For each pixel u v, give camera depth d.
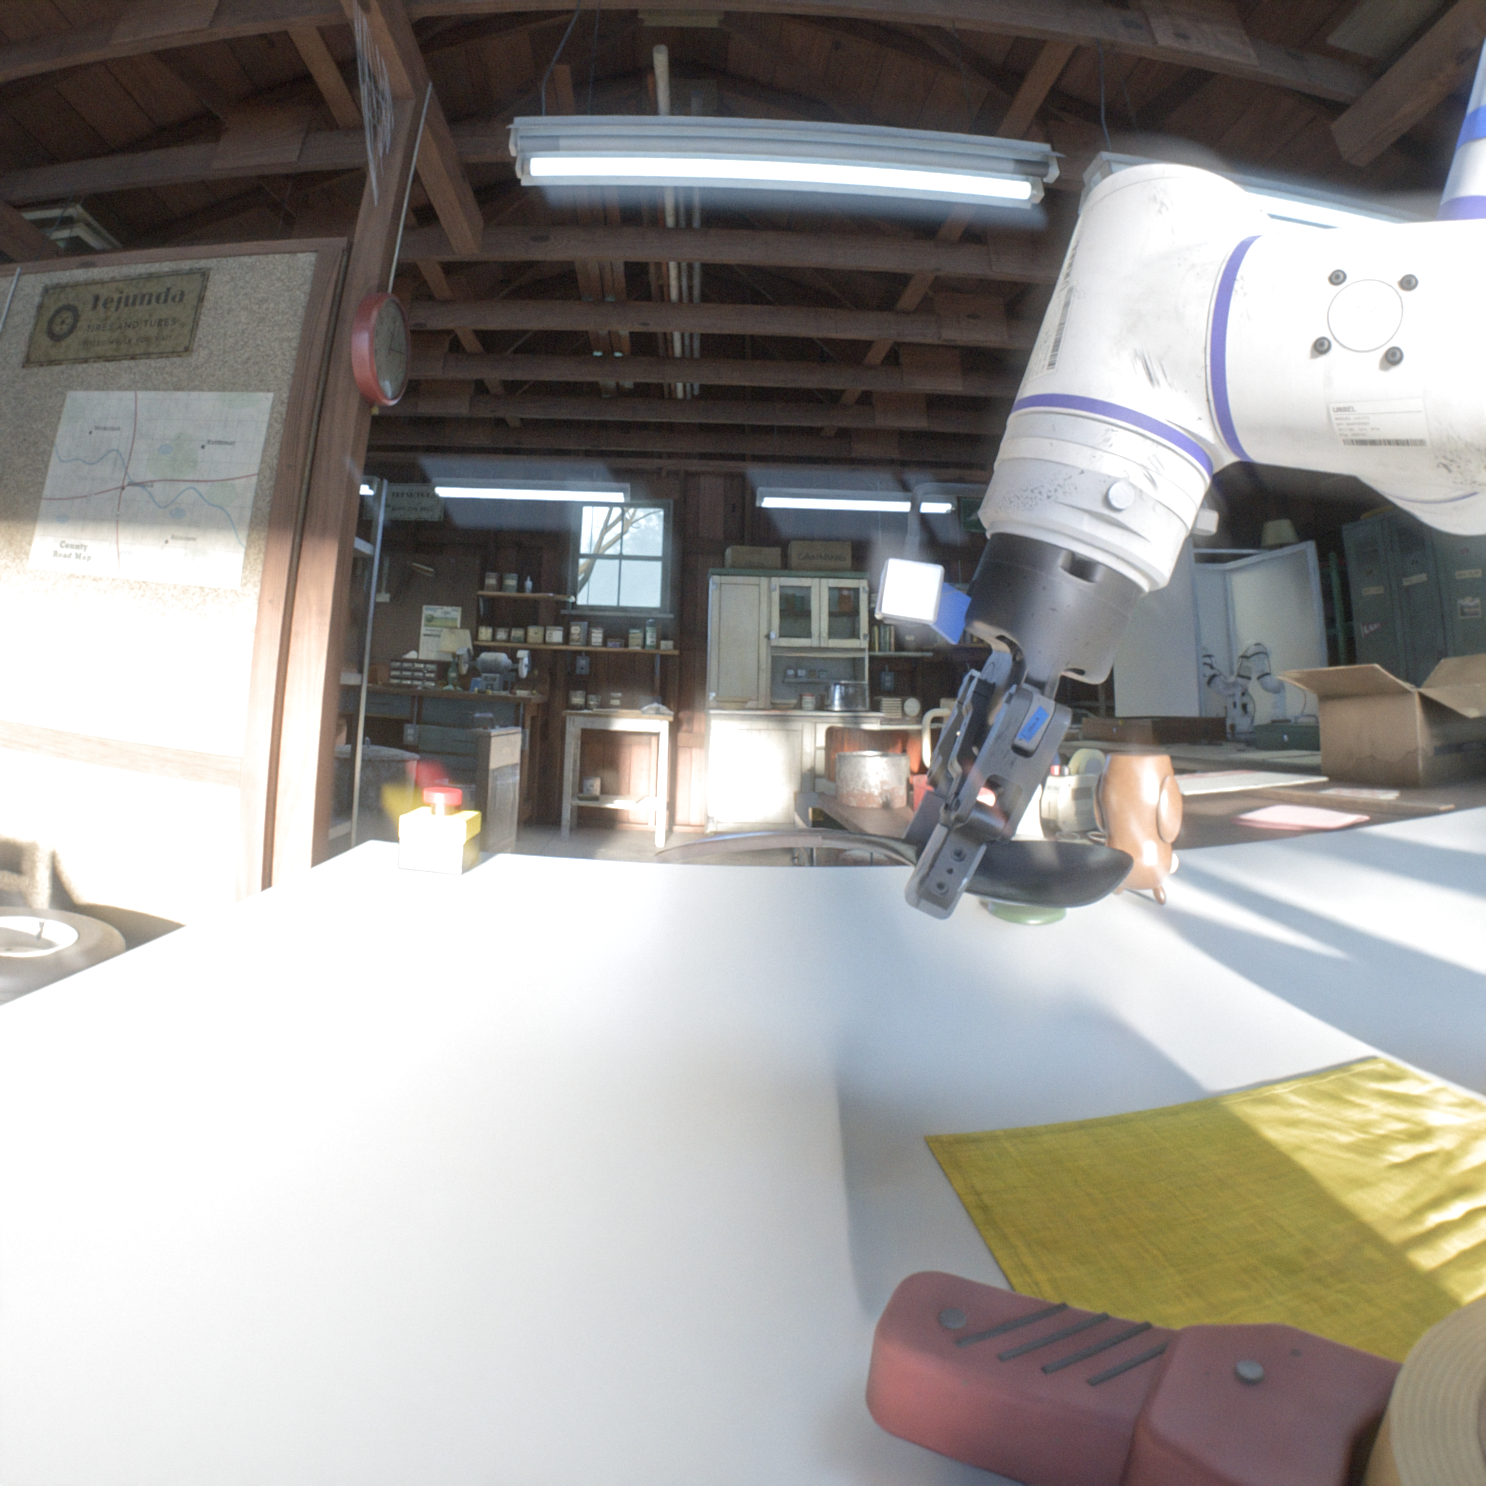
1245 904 0.541
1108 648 0.297
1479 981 0.300
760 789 4.334
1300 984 0.363
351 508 1.642
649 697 4.862
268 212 3.950
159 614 1.535
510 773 3.155
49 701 1.493
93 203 3.364
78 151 3.032
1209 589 4.322
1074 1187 0.217
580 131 1.561
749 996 0.435
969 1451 0.105
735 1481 0.111
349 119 2.295
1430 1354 0.069
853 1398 0.135
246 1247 0.179
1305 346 0.225
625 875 0.745
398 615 5.201
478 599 5.341
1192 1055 0.305
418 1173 0.236
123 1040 0.294
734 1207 0.226
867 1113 0.291
